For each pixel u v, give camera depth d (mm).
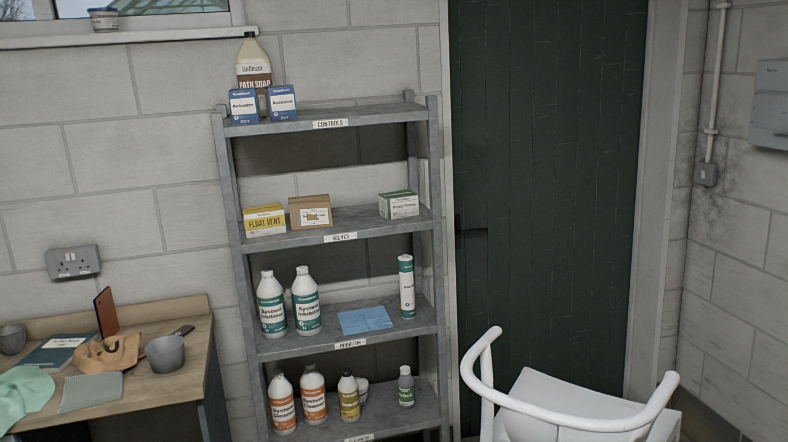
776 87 1800
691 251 2407
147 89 1778
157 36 1722
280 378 1935
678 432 1888
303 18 1829
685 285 2469
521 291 2509
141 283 1935
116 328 1892
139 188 1853
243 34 1777
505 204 2375
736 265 2181
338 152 1972
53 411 1490
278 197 1965
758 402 2160
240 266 1692
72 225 1834
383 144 2002
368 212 1929
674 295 2489
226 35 1766
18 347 1783
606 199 2484
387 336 1873
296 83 1877
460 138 2251
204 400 1628
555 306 2573
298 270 1839
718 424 2379
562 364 2670
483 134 2269
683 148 2297
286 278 2051
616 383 2779
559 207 2440
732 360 2261
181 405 2066
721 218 2225
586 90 2322
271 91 1627
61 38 1664
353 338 1852
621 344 2721
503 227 2402
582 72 2297
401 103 1927
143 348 1785
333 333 1892
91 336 1847
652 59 2316
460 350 2517
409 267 1907
